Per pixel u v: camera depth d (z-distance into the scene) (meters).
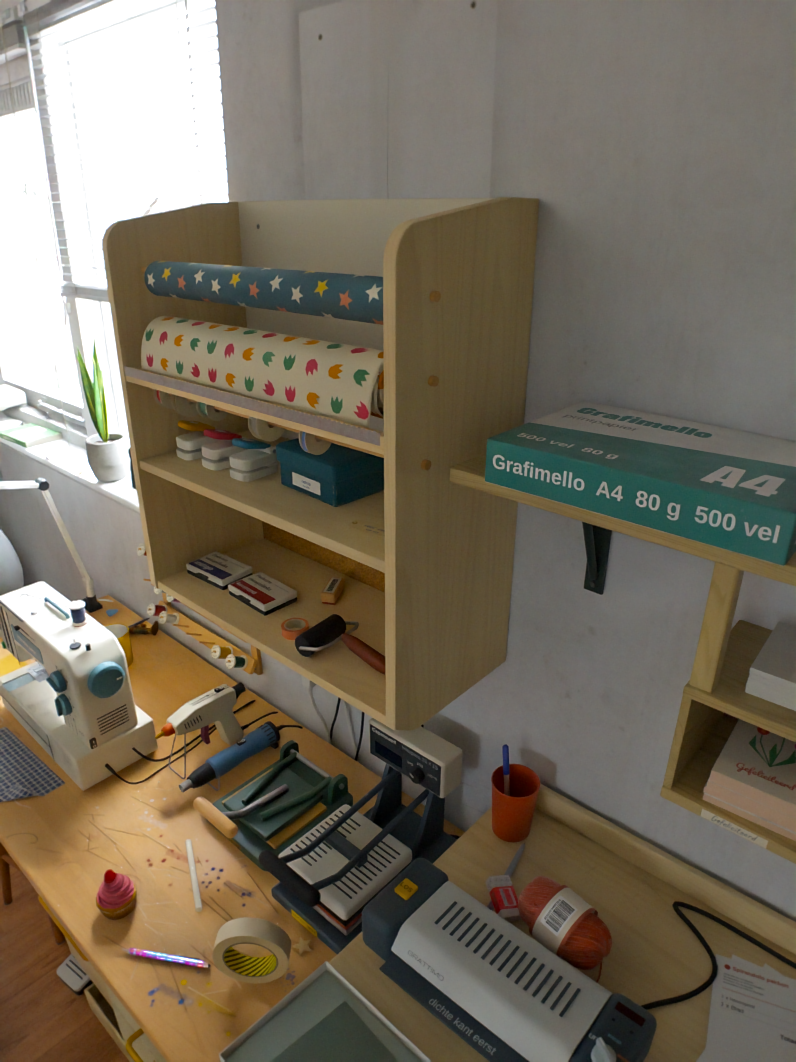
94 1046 1.605
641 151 0.752
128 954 1.069
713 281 0.746
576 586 0.988
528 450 0.704
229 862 1.234
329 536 0.912
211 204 1.154
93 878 1.196
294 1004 0.841
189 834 1.289
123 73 1.371
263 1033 0.808
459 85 0.869
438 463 0.839
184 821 1.317
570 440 0.727
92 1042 1.613
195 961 1.052
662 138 0.734
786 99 0.647
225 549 1.381
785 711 0.682
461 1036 0.784
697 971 0.884
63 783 1.398
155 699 1.650
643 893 0.995
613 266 0.814
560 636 1.034
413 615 0.888
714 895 0.959
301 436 0.917
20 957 1.805
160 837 1.282
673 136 0.726
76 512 2.111
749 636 0.805
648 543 0.894
